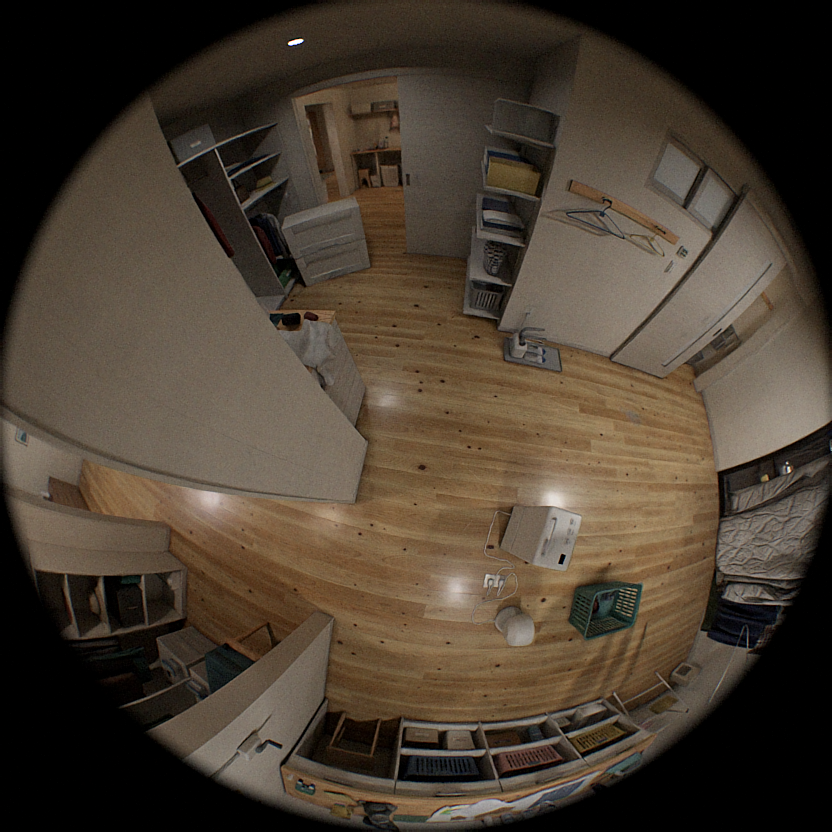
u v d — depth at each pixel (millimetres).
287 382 655
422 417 1734
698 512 1266
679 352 1441
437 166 1479
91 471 1453
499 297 1784
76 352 89
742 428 1055
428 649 1116
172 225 180
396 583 1312
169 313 243
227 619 1101
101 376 139
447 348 1956
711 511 1231
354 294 2239
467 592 1277
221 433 419
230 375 426
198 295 293
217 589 1199
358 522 1467
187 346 300
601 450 1596
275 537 1410
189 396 323
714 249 516
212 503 1477
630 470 1516
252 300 440
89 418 123
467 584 1298
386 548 1402
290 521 1459
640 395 1771
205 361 350
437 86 729
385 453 1641
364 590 1291
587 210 831
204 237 255
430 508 1498
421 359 1918
